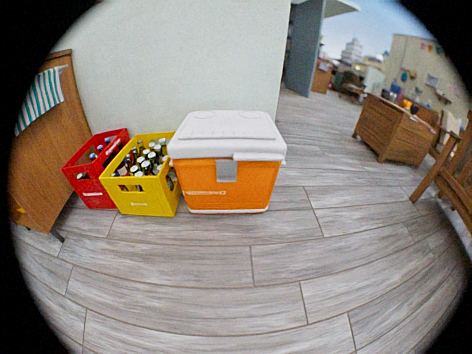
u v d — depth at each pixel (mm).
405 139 915
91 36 275
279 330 351
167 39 417
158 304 369
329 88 4849
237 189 540
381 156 1056
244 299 417
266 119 545
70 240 432
